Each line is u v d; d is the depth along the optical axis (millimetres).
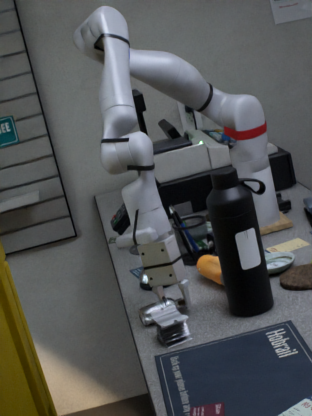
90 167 2693
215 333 1421
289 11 2657
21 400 1199
